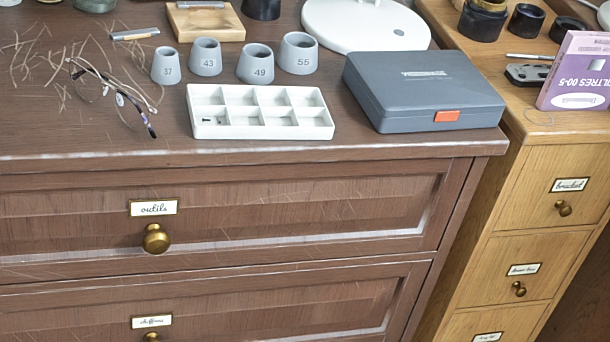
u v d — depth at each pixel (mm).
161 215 847
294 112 828
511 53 1025
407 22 1035
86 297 916
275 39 975
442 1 1127
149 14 968
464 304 1150
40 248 846
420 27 1036
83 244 858
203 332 1032
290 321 1067
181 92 850
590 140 931
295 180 876
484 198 1014
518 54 1027
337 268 1005
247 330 1056
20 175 758
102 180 791
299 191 887
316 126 841
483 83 908
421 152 865
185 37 925
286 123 835
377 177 908
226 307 1008
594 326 1190
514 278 1134
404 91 862
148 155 764
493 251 1068
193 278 941
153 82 855
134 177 799
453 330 1197
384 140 848
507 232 1043
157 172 802
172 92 847
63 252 861
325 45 978
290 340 1107
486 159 924
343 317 1095
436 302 1177
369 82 864
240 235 918
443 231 1008
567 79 908
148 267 907
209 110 814
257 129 797
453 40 1042
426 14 1110
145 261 898
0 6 922
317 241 956
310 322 1082
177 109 824
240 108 821
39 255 853
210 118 818
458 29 1061
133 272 906
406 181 925
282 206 892
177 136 789
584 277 1203
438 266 1061
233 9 983
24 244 832
